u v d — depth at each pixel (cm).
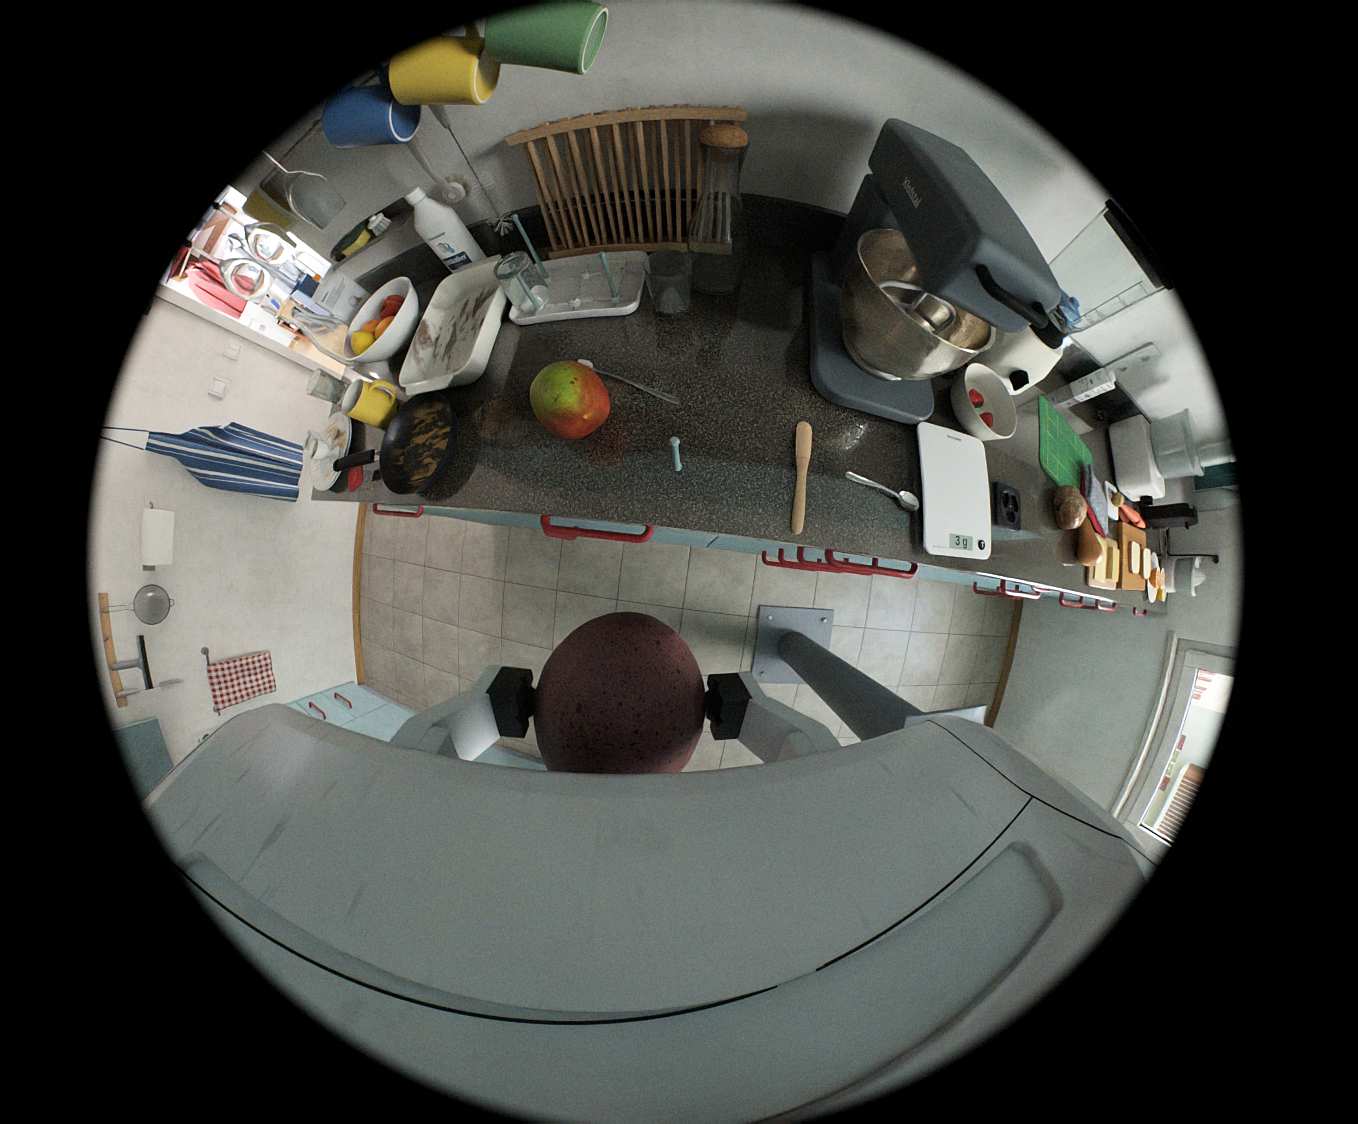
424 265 40.5
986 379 32.6
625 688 7.4
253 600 75.0
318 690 112.7
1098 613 61.3
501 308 41.2
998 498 35.9
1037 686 90.3
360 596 149.7
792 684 129.7
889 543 38.9
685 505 41.2
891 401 35.1
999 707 112.7
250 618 72.8
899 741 5.3
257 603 77.4
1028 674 98.5
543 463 42.7
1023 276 8.8
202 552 46.4
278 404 72.9
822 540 39.8
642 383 41.5
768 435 40.2
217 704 45.4
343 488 47.0
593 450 42.1
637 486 41.7
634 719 7.1
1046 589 40.6
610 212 33.0
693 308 40.8
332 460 45.0
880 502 39.0
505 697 7.5
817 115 12.7
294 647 99.3
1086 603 69.0
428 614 144.2
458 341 43.6
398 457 44.2
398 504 46.0
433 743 5.1
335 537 127.9
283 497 84.7
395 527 146.2
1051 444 34.4
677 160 23.3
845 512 39.5
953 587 122.2
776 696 130.3
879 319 23.7
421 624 144.8
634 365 41.6
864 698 60.9
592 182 27.1
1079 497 29.0
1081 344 23.2
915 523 38.5
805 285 39.2
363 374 46.9
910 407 34.9
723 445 40.7
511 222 35.1
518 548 139.1
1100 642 57.8
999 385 31.2
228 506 58.1
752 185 28.1
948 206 9.3
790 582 129.6
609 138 19.7
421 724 5.5
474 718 6.8
